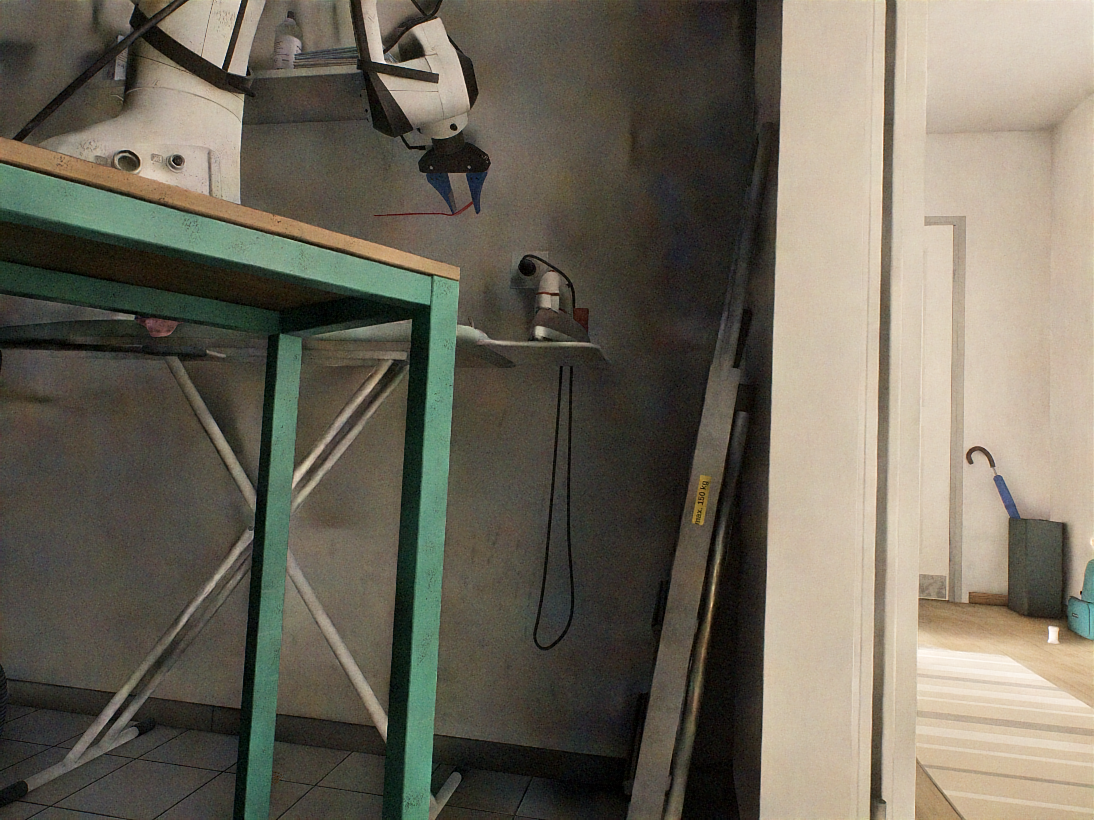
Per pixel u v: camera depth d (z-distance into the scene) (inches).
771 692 34.05
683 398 57.92
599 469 58.80
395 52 65.02
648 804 38.35
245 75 29.59
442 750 59.08
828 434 34.38
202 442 65.95
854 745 33.70
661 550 57.40
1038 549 133.61
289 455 38.49
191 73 27.12
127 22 70.84
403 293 27.68
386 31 65.34
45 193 19.25
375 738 60.24
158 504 66.37
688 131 59.38
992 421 145.47
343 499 62.90
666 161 59.56
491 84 63.02
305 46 66.83
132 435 67.41
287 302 35.97
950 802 56.37
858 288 34.60
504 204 62.00
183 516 65.78
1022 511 143.27
